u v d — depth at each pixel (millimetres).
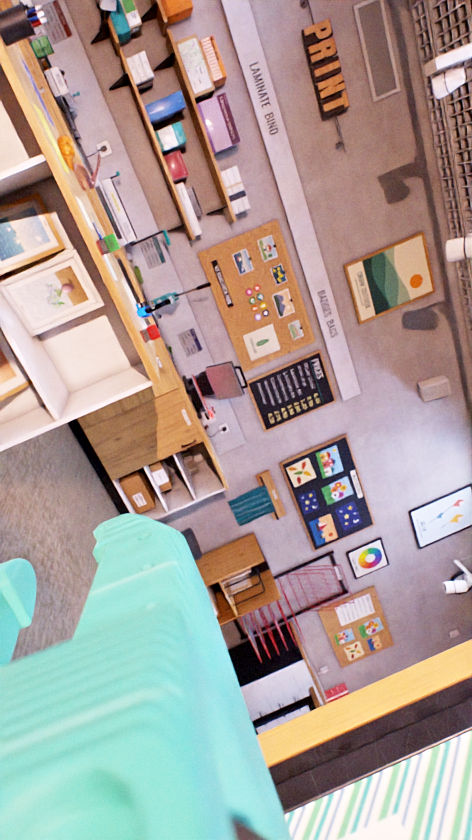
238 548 4782
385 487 5010
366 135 3777
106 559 66
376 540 5217
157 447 3700
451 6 3188
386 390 4609
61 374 2039
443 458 5005
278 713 3586
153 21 3288
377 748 493
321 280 4093
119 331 2017
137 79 3195
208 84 3271
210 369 3924
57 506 2745
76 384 2065
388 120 3766
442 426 4863
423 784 455
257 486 4741
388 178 3920
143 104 3448
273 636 5336
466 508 5280
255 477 4701
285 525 4964
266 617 5360
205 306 4033
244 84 3512
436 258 4230
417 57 3644
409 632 5832
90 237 1560
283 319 4166
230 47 3417
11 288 1753
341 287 4176
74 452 3447
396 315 4355
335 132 3731
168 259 3836
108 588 57
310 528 5005
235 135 3417
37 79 2760
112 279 1626
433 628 5878
